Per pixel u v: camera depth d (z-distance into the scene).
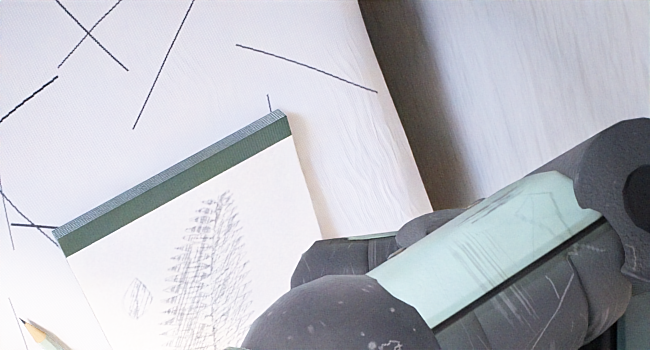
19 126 0.579
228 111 0.629
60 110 0.584
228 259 0.675
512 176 0.757
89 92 0.585
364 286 0.104
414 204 0.734
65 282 0.645
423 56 0.764
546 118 0.656
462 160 0.823
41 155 0.593
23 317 0.645
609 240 0.107
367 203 0.712
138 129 0.610
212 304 0.689
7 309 0.638
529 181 0.110
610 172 0.109
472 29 0.670
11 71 0.560
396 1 0.746
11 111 0.572
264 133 0.635
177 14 0.583
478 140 0.771
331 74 0.643
